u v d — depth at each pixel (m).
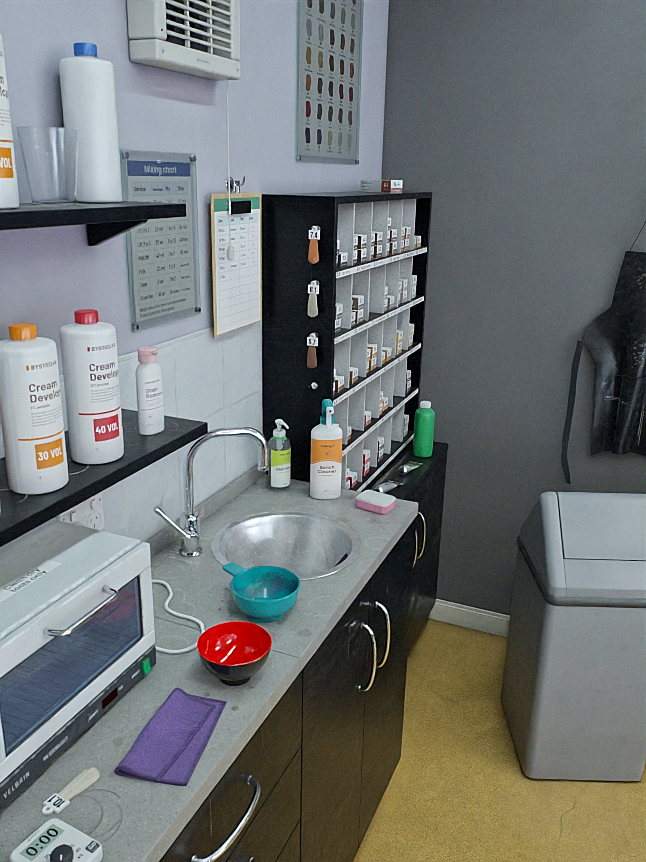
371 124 2.471
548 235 2.465
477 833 2.051
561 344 2.547
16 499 1.050
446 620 3.014
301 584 1.528
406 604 1.967
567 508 2.103
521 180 2.450
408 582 1.952
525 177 2.443
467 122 2.465
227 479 1.905
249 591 1.461
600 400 2.517
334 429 1.876
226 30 1.511
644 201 2.327
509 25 2.337
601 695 2.125
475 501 2.834
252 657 1.260
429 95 2.488
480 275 2.589
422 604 2.749
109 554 1.144
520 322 2.580
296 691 1.312
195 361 1.688
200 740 1.098
